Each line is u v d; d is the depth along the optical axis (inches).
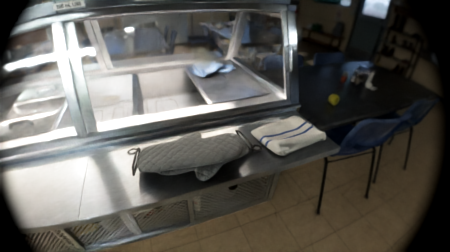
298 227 52.06
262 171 23.94
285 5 31.15
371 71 58.12
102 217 18.84
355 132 41.31
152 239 48.72
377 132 43.01
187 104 49.42
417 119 55.90
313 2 225.70
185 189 21.57
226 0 27.10
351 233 49.85
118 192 20.89
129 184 21.85
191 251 46.71
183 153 23.20
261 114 33.79
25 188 20.12
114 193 20.76
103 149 26.39
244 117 32.81
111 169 23.54
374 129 41.70
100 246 40.98
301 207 57.22
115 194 20.66
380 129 42.15
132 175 21.03
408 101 53.94
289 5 31.06
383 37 160.48
